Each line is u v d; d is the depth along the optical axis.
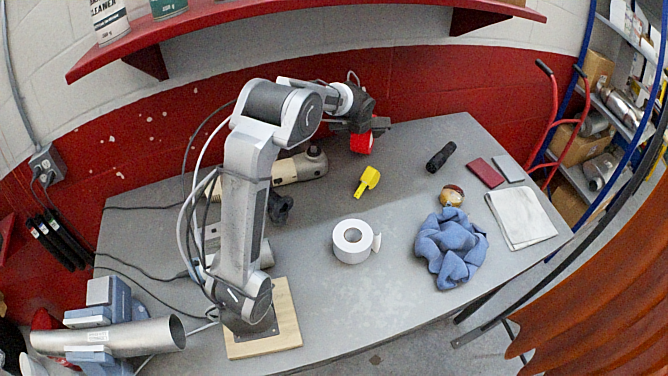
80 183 0.664
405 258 0.620
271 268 0.609
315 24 0.617
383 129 0.694
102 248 0.626
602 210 1.613
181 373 0.448
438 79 0.853
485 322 1.332
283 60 0.664
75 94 0.485
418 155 0.834
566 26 0.783
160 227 0.676
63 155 0.573
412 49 0.745
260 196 0.344
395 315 0.537
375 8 0.624
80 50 0.416
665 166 2.271
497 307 1.379
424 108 0.930
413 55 0.762
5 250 0.449
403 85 0.834
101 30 0.297
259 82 0.345
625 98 0.895
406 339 1.311
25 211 0.594
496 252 0.618
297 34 0.624
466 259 0.574
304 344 0.503
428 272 0.595
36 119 0.448
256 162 0.313
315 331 0.520
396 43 0.718
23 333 0.990
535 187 0.750
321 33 0.640
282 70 0.683
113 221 0.686
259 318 0.417
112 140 0.628
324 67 0.714
